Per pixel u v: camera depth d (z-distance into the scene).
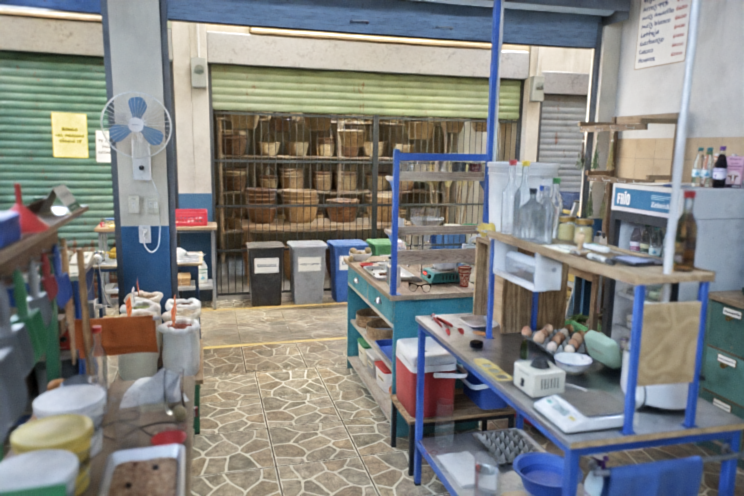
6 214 1.359
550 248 2.101
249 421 3.732
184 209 6.256
